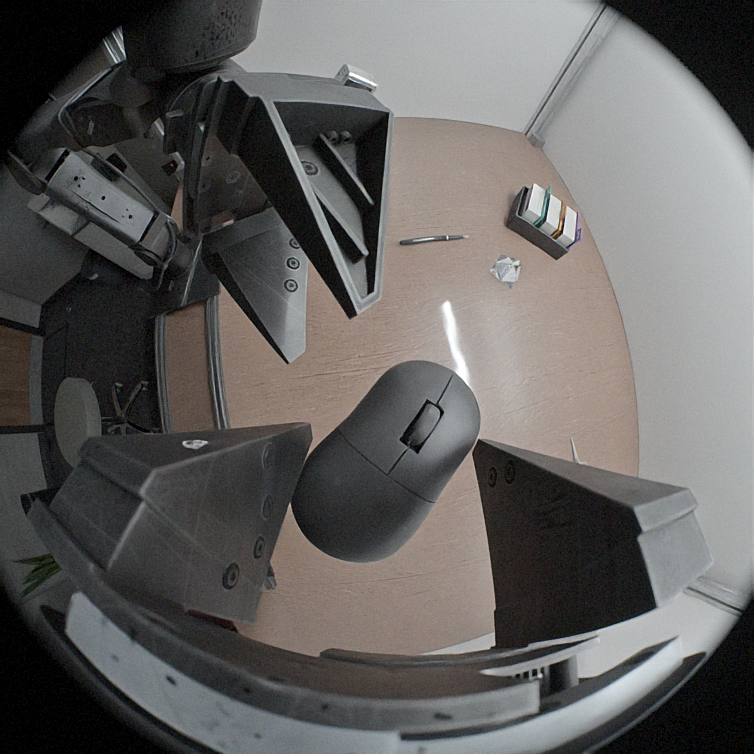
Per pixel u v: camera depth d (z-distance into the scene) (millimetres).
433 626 397
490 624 402
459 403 110
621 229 404
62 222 415
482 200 490
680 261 267
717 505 177
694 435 283
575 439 452
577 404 459
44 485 806
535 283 477
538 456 74
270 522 74
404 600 402
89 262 903
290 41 216
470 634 397
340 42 246
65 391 599
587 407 461
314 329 441
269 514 73
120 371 1102
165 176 802
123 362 1108
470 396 115
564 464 61
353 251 75
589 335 477
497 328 461
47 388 1008
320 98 54
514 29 165
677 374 336
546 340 467
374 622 393
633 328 457
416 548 416
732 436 173
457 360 451
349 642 382
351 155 87
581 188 474
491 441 106
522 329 465
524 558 55
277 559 397
